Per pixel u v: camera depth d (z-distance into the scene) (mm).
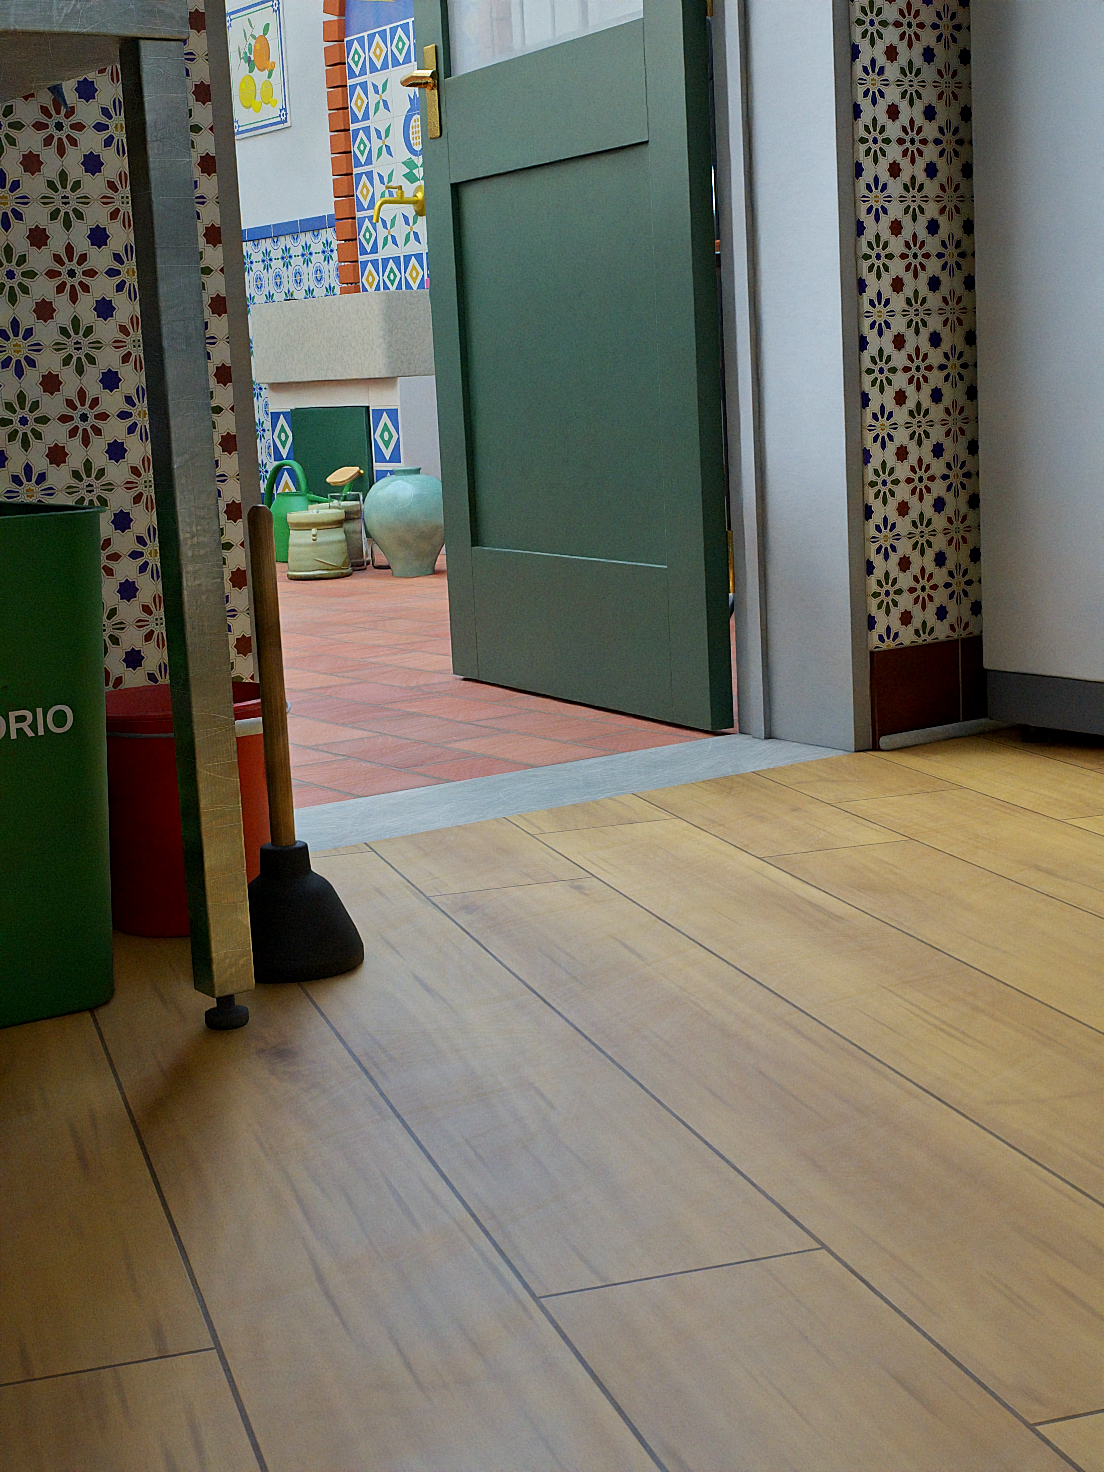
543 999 1940
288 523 6092
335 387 6864
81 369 2361
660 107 3153
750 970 1998
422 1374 1226
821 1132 1574
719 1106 1640
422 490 5947
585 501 3513
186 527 1821
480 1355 1246
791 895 2267
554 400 3561
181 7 1767
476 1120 1637
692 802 2768
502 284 3668
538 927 2190
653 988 1957
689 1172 1510
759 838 2542
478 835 2637
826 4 2902
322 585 5907
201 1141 1622
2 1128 1673
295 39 7585
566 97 3382
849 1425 1143
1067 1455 1101
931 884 2283
